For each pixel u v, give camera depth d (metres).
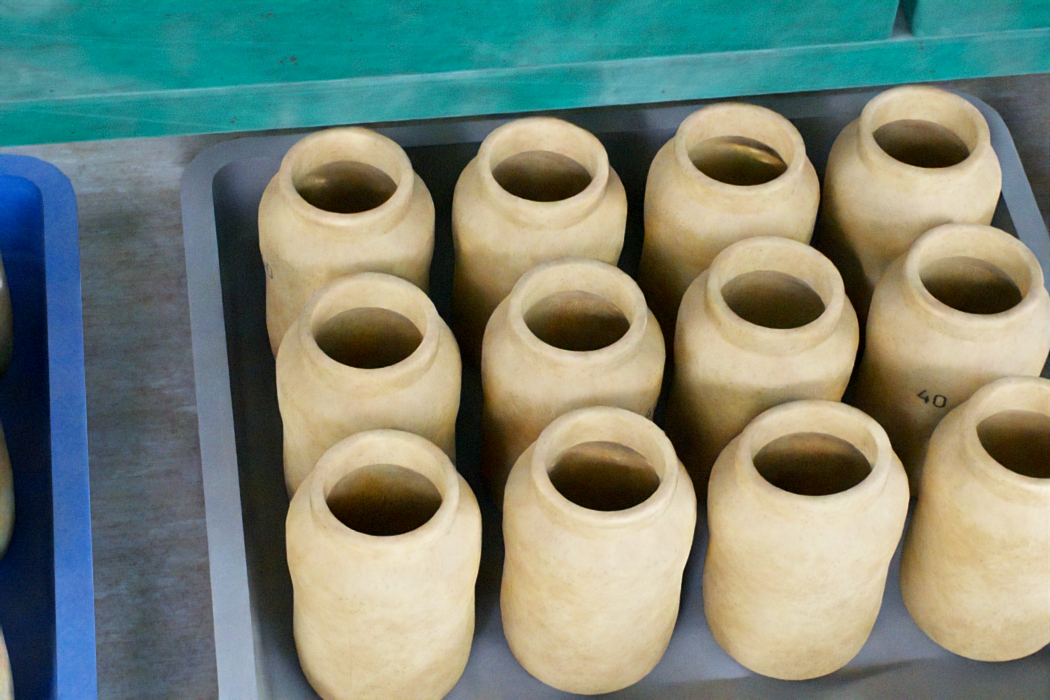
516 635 0.969
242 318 1.107
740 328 0.963
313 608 0.920
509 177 1.063
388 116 0.567
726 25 0.556
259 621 0.984
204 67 0.543
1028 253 0.994
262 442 1.063
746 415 0.984
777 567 0.926
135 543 1.030
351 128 1.023
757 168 1.076
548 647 0.957
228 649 0.940
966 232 1.002
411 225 1.010
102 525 1.035
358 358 1.018
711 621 0.990
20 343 1.093
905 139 1.085
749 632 0.968
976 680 1.001
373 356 1.018
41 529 1.029
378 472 0.950
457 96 0.565
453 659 0.955
